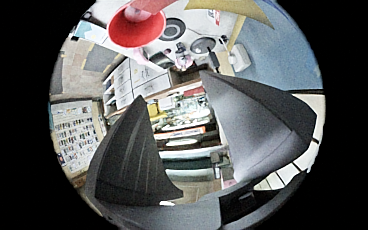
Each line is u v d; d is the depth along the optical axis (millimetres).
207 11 120
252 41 143
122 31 89
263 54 129
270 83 145
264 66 147
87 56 443
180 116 7049
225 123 52
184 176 1222
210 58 301
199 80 798
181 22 155
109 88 1211
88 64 581
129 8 56
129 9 59
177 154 1522
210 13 121
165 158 1606
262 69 160
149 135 60
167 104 1228
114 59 934
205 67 1186
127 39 107
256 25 87
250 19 89
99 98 1966
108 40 113
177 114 7386
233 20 147
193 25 181
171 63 400
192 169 1183
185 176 1217
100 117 1892
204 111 6620
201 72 60
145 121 61
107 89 1228
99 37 74
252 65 203
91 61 588
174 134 3892
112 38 72
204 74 55
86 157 942
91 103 1555
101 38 82
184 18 147
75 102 908
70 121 710
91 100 1561
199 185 1076
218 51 375
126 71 1013
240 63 226
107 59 822
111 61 928
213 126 3508
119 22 68
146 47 231
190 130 3691
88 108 1430
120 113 1263
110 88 1234
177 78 1153
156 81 906
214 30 210
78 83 677
